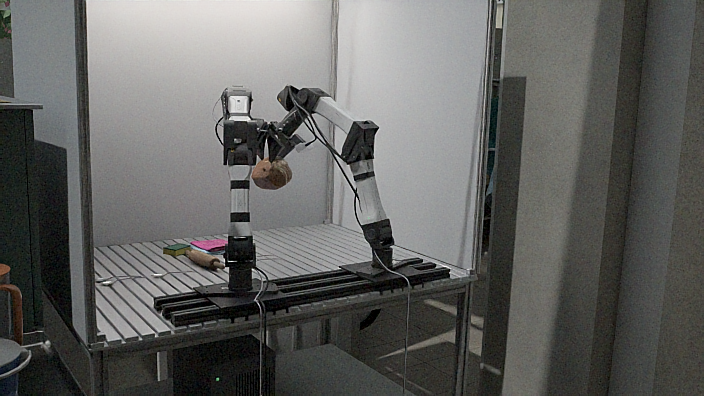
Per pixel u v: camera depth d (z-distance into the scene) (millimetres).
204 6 2488
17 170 1496
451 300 4400
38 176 1891
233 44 2576
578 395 2165
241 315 1755
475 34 2155
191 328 1667
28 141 1501
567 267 2167
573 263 2147
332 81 2833
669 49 1956
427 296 2119
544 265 2243
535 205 2256
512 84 2300
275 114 2725
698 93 1895
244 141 2119
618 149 2025
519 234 2323
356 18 2692
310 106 2148
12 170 1490
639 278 2090
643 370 2099
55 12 1555
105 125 2355
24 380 1337
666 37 1960
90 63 2293
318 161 2876
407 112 2468
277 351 3079
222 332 1738
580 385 2156
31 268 1557
